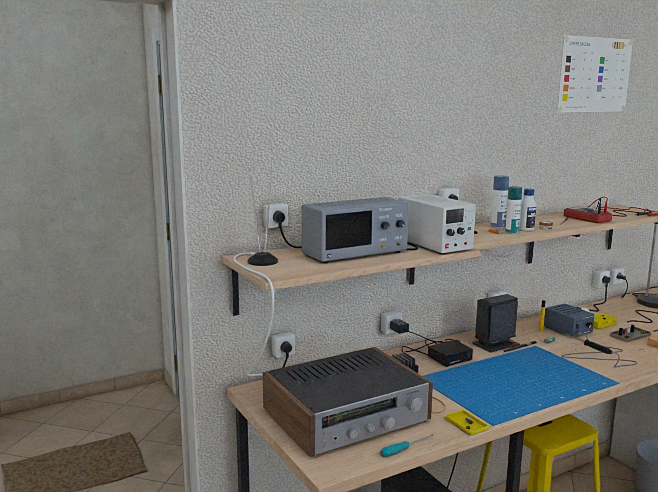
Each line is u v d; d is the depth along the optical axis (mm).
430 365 2221
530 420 1875
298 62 1951
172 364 3805
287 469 2257
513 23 2340
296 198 2046
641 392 3017
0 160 3336
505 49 2347
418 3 2119
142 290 3862
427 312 2430
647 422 3007
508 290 2626
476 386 2058
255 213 1829
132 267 3802
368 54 2066
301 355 2184
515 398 1979
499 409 1910
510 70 2381
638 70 2739
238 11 1826
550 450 2086
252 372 2102
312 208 1857
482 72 2316
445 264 2424
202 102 1830
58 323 3658
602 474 3060
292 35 1923
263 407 1898
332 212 1825
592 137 2684
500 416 1869
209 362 2016
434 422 1839
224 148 1891
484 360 2257
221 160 1895
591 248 2835
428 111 2233
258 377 2117
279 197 2016
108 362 3852
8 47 3247
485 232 2282
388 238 1944
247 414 1909
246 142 1922
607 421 3182
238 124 1897
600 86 2641
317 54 1977
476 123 2353
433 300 2432
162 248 3745
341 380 1822
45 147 3430
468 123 2334
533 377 2124
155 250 3850
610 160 2773
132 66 3563
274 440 1744
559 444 2116
